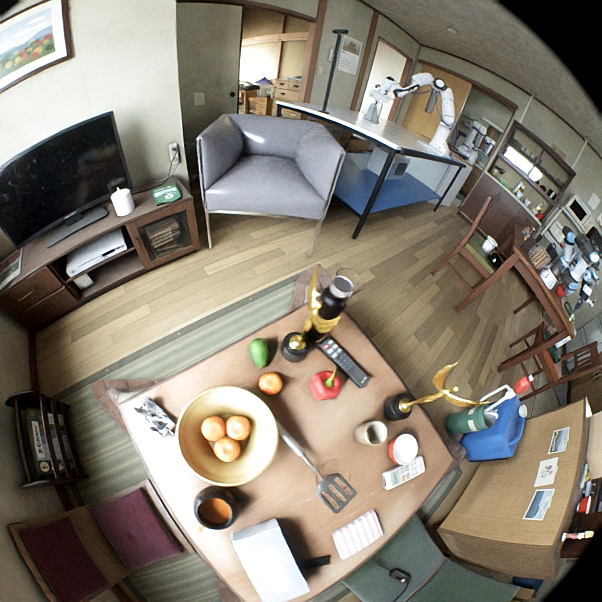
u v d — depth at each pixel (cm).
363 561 34.6
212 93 137.0
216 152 88.7
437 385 40.0
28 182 53.0
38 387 82.7
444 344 115.7
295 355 60.4
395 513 42.0
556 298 57.2
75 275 93.3
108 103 59.8
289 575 30.1
